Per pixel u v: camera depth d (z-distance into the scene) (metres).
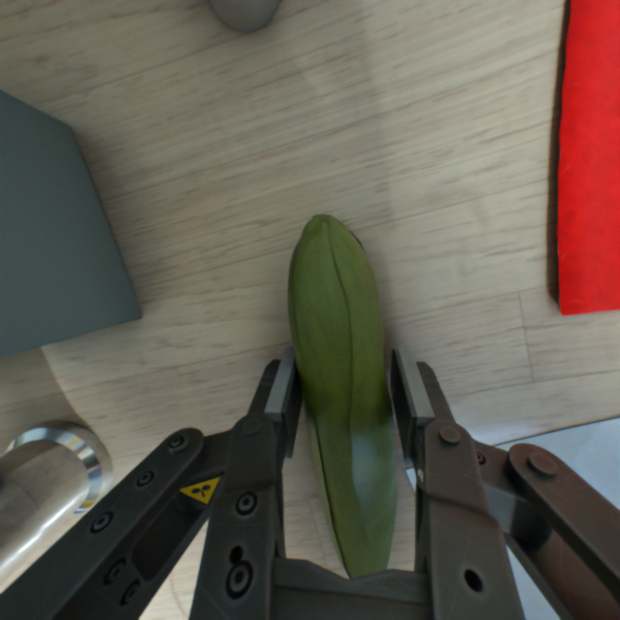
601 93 0.101
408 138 0.112
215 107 0.117
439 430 0.073
